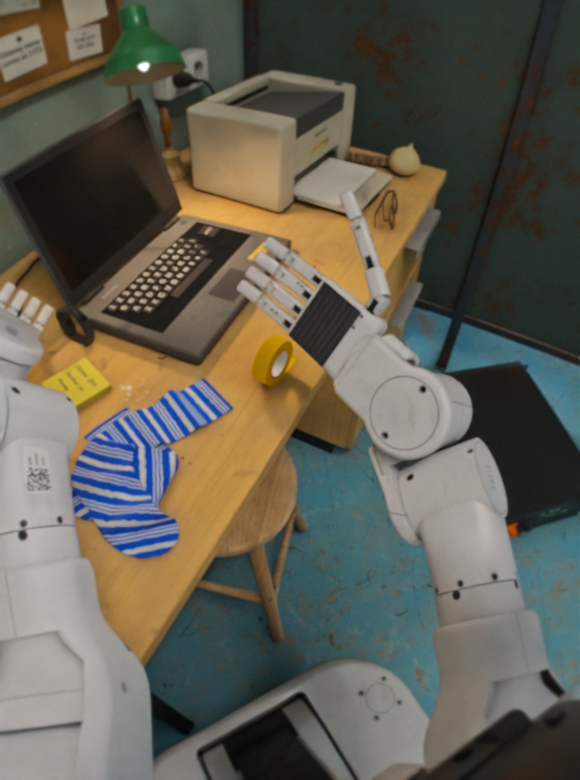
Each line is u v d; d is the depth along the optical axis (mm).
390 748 705
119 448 610
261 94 1097
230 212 1020
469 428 1429
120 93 978
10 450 361
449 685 368
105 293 805
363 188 1063
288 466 973
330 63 1231
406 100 1210
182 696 1077
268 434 652
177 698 1074
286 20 1196
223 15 1156
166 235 918
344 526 1372
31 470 366
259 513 908
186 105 1188
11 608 322
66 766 259
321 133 1018
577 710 96
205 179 1041
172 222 938
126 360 738
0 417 348
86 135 735
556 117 1057
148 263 859
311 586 1260
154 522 548
